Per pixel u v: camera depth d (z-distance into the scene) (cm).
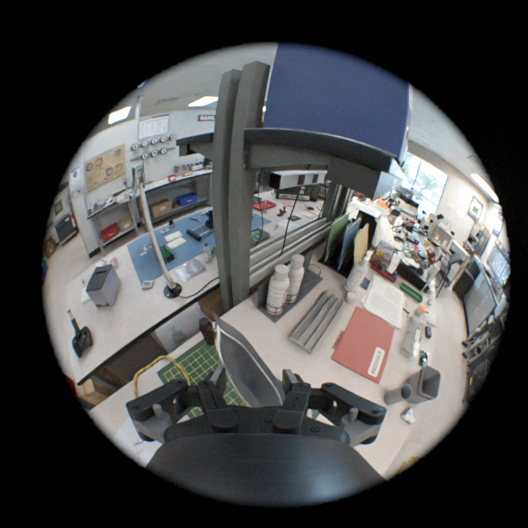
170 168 238.0
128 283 65.9
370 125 16.5
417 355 55.3
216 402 7.1
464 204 243.3
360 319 68.6
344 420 6.7
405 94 8.1
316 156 26.0
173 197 280.8
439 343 144.0
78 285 54.7
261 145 31.4
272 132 25.4
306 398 8.1
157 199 254.8
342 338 61.4
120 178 168.6
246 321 63.3
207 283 73.1
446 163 227.6
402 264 91.6
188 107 292.5
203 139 37.3
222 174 42.1
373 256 97.9
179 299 65.5
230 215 47.2
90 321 44.7
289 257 83.3
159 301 62.8
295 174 45.3
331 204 112.4
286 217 130.0
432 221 122.2
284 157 30.0
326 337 61.8
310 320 66.5
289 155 29.1
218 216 51.5
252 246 97.3
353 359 55.0
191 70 75.8
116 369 58.2
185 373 43.9
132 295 61.7
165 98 158.3
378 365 52.9
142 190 40.6
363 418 6.1
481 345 106.5
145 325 53.5
